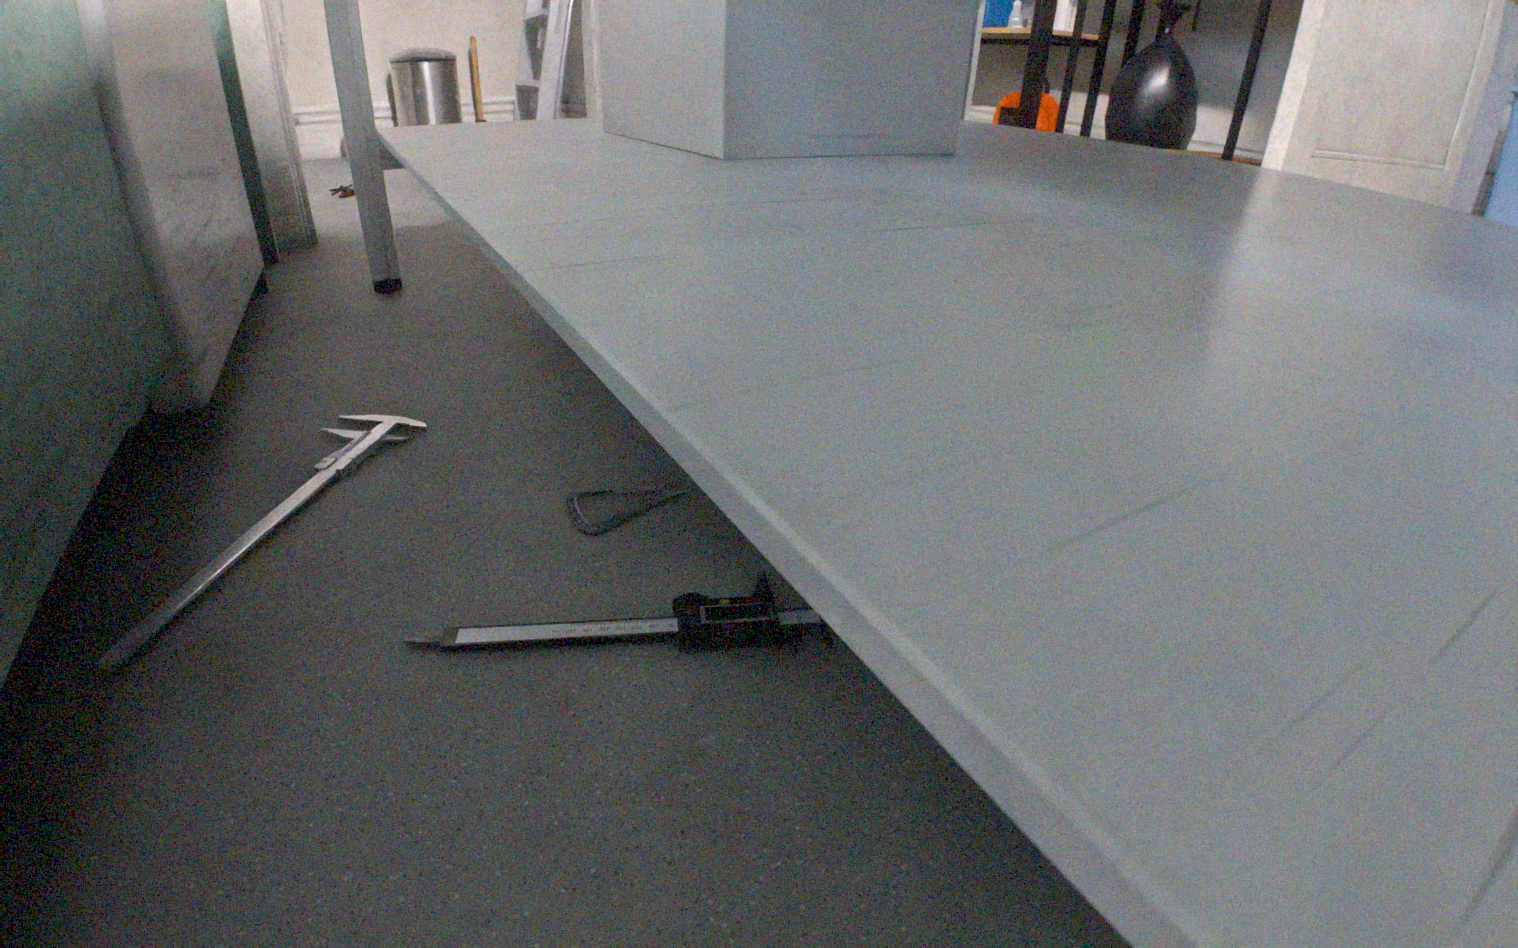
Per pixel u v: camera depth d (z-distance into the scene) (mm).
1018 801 91
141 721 360
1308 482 153
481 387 754
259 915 277
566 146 718
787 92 624
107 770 330
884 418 175
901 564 125
